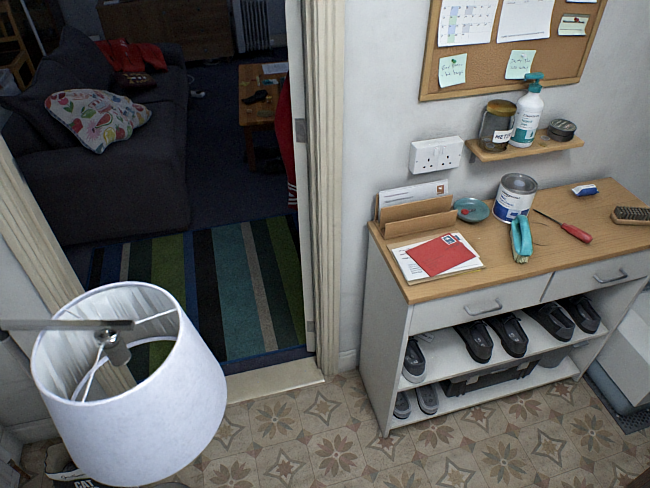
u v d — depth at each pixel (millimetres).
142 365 1973
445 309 1230
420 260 1221
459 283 1179
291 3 1045
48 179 2242
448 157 1274
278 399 1850
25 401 1558
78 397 1618
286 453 1683
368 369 1760
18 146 2322
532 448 1672
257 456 1676
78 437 712
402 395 1752
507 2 1039
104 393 1641
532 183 1316
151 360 1992
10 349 768
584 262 1243
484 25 1064
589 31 1147
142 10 4086
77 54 2915
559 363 1829
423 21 1033
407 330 1253
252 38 4760
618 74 1279
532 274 1212
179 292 2293
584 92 1291
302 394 1866
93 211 2419
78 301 826
